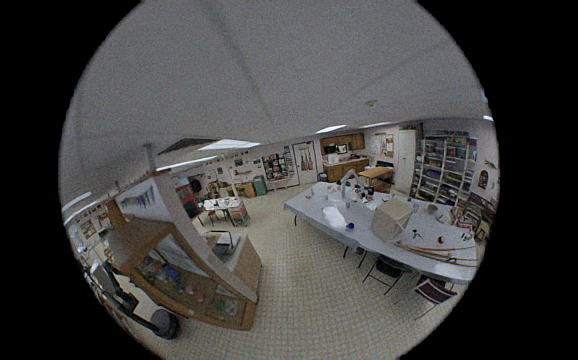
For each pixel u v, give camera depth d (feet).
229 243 3.701
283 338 1.345
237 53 0.525
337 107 2.461
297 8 0.201
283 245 6.506
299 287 3.578
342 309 2.020
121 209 2.024
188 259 1.880
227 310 2.059
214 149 5.618
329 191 7.942
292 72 0.927
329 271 3.989
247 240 4.480
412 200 3.625
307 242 6.310
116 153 0.721
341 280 3.315
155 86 0.426
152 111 0.672
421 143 4.815
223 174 16.766
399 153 7.036
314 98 1.769
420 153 5.122
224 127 2.404
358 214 4.650
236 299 2.592
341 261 4.294
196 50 0.354
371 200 5.273
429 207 2.386
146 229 1.204
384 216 2.784
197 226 10.018
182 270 2.192
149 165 1.338
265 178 16.619
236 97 1.234
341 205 5.850
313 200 7.296
